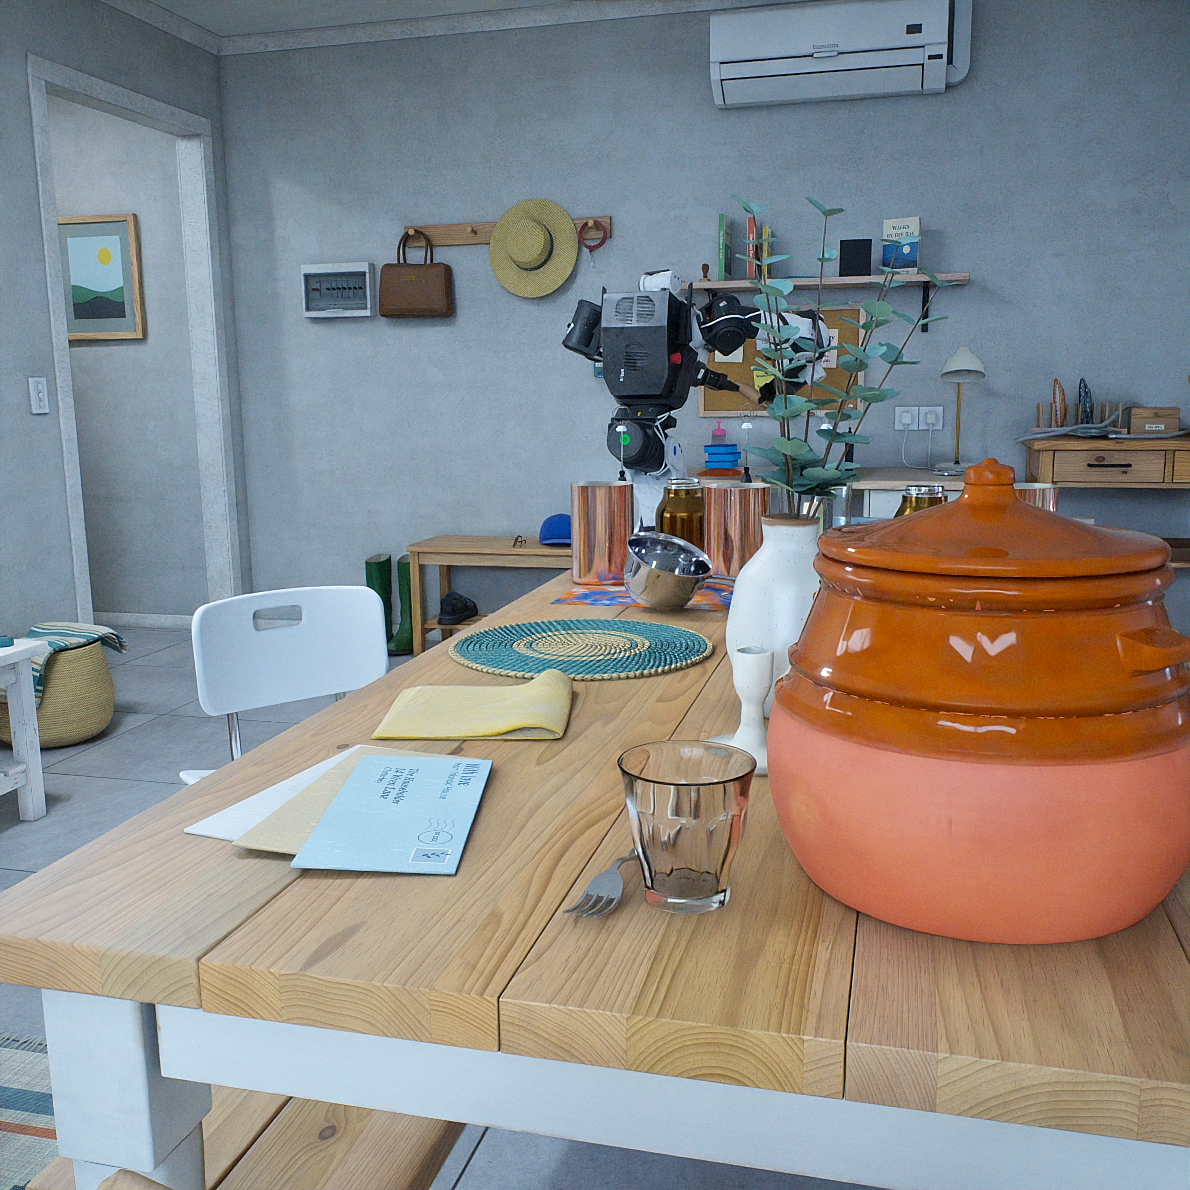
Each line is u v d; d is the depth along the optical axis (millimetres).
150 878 783
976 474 724
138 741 3632
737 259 4428
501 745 1059
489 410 4778
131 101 4269
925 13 3931
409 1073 700
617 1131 671
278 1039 720
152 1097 751
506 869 789
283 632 2332
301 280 4887
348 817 863
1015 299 4207
